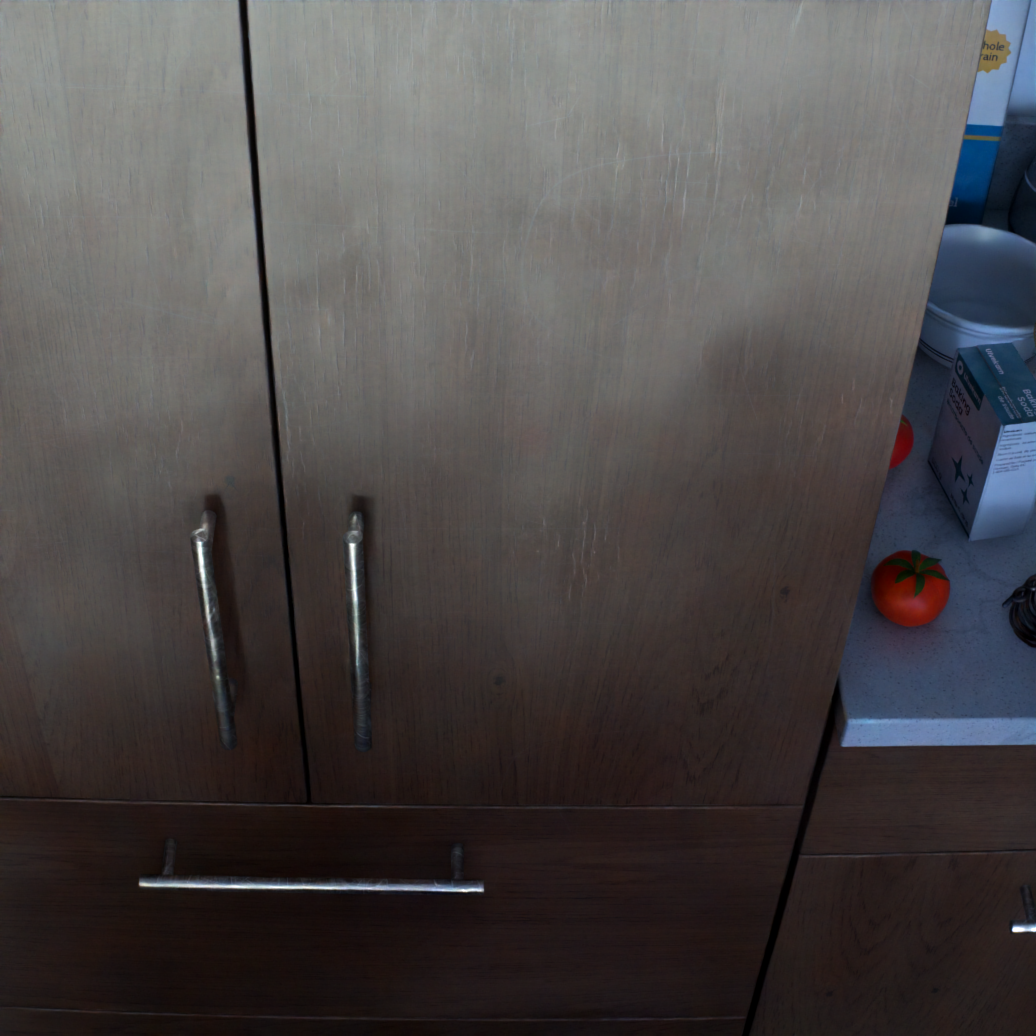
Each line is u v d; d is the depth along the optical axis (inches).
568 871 53.51
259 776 49.94
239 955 56.99
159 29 33.01
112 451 40.92
